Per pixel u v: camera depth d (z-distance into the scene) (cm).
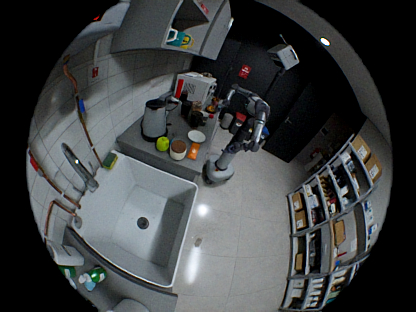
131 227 57.8
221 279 86.5
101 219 38.3
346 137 180.1
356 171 63.4
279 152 270.4
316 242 100.4
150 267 40.0
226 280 86.3
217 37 58.7
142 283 22.8
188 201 72.9
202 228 124.3
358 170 65.2
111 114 43.2
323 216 110.2
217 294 70.7
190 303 55.4
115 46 15.9
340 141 203.1
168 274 37.7
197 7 14.9
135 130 64.9
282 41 96.4
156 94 82.5
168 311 13.7
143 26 12.6
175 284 70.2
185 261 92.9
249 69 173.6
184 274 81.9
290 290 62.9
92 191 35.5
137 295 14.9
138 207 68.4
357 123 64.7
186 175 69.0
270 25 61.9
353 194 67.4
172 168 66.6
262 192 189.3
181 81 82.4
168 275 36.5
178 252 39.7
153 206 73.4
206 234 120.9
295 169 289.0
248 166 218.2
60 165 15.8
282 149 261.3
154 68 57.7
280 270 100.9
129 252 46.1
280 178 232.8
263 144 297.0
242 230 136.2
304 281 57.7
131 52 29.1
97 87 24.3
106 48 13.7
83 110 19.4
